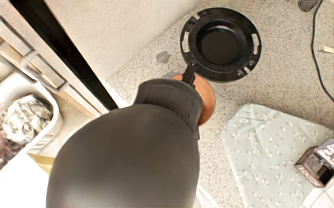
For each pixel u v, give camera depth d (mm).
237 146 554
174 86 252
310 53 662
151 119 180
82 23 436
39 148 1502
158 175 142
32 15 1211
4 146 1379
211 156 601
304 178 531
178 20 699
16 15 328
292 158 543
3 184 607
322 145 500
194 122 251
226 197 576
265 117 569
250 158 547
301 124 562
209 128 618
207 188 582
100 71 607
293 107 626
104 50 551
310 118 617
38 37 388
